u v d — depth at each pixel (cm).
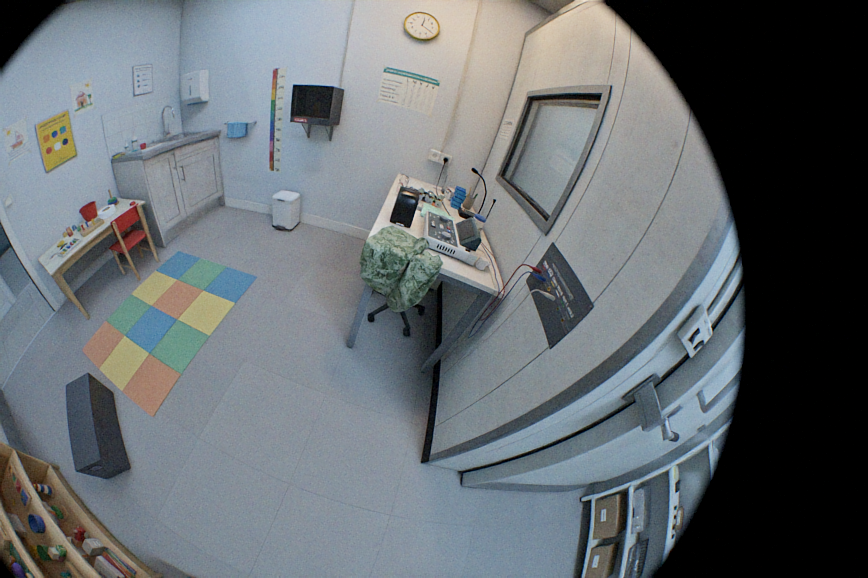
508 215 91.4
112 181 137.6
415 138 144.9
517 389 58.0
